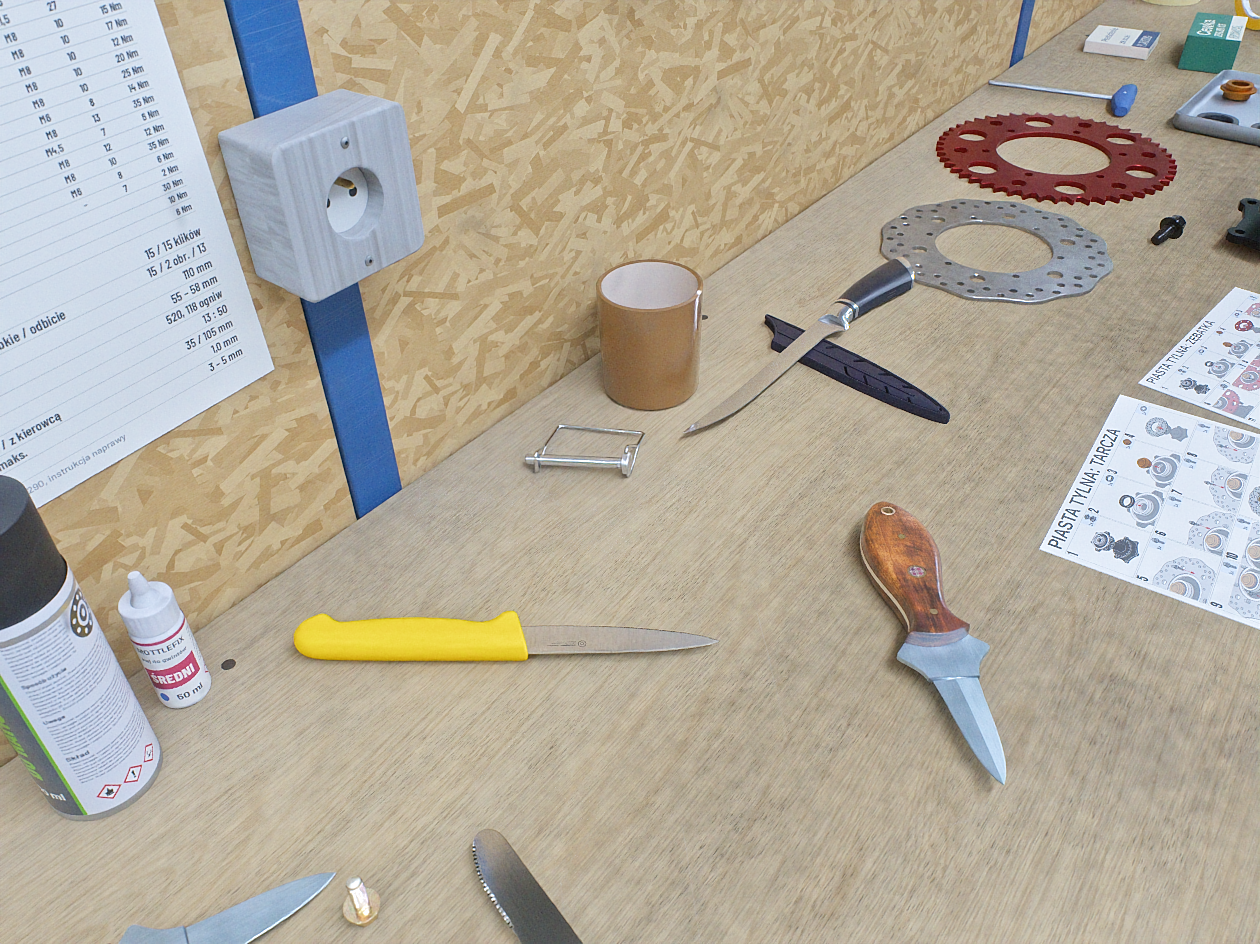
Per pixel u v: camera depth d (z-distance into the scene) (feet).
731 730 1.873
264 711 1.937
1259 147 3.883
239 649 2.060
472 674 1.993
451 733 1.886
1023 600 2.104
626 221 2.803
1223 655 1.977
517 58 2.253
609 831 1.721
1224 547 2.205
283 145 1.670
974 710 1.833
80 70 1.543
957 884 1.630
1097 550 2.209
